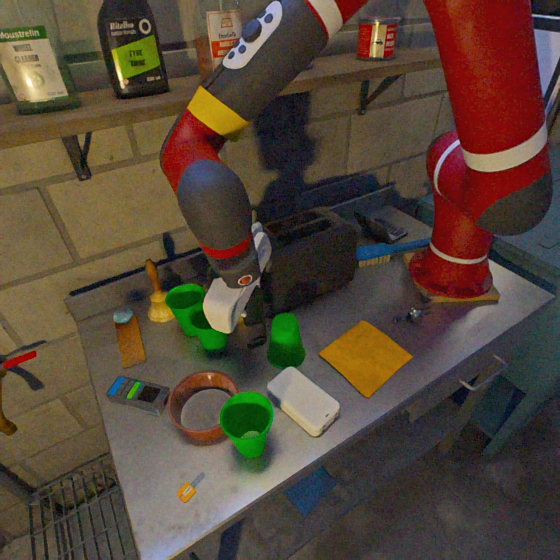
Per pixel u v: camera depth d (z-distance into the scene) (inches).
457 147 25.48
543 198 21.11
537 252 38.05
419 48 40.22
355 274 38.79
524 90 16.70
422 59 32.08
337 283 36.13
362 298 35.89
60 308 34.80
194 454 24.53
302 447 24.68
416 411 30.63
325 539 49.31
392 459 46.67
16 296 31.94
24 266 30.85
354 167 45.15
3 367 32.26
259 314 29.16
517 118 17.46
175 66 28.60
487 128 18.11
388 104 42.50
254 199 39.88
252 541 40.23
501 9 14.66
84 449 47.40
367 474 45.36
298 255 31.33
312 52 20.00
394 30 30.84
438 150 27.00
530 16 15.39
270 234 32.41
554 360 40.35
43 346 36.15
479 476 54.81
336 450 24.77
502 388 59.76
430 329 32.47
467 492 53.16
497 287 36.47
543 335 40.41
